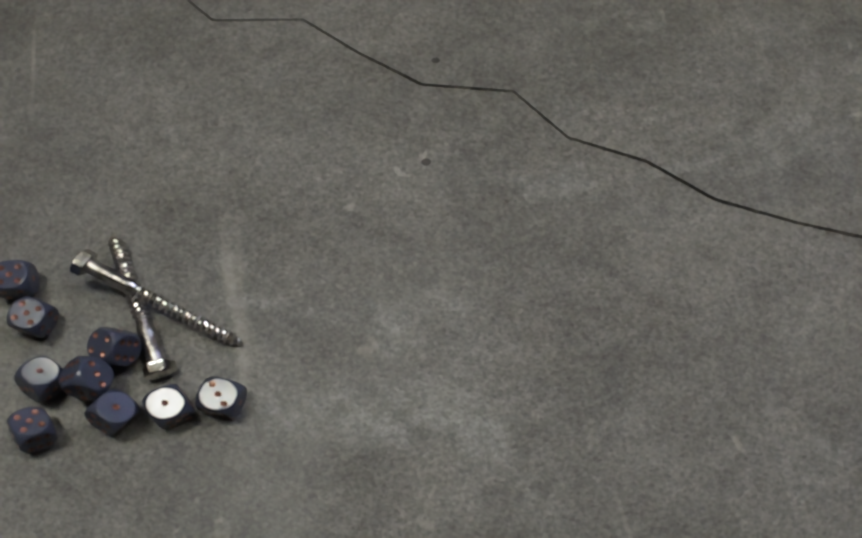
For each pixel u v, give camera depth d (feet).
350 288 1.502
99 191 1.562
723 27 1.698
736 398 1.442
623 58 1.669
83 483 1.382
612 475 1.397
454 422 1.425
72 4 1.706
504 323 1.484
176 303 1.453
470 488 1.388
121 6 1.704
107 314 1.482
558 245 1.533
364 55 1.663
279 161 1.585
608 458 1.406
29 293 1.461
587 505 1.380
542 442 1.415
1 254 1.518
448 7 1.706
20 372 1.380
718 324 1.486
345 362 1.458
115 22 1.690
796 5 1.721
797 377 1.455
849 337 1.480
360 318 1.484
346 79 1.646
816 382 1.452
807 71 1.666
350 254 1.524
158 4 1.705
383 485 1.388
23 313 1.421
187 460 1.398
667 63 1.667
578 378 1.452
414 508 1.376
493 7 1.707
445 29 1.688
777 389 1.448
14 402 1.426
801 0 1.726
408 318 1.485
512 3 1.711
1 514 1.362
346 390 1.441
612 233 1.542
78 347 1.461
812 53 1.681
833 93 1.649
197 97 1.631
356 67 1.655
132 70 1.651
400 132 1.607
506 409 1.433
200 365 1.453
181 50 1.667
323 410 1.429
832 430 1.424
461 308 1.492
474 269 1.517
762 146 1.606
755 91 1.648
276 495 1.381
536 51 1.672
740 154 1.600
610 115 1.625
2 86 1.638
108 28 1.685
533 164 1.587
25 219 1.542
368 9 1.703
